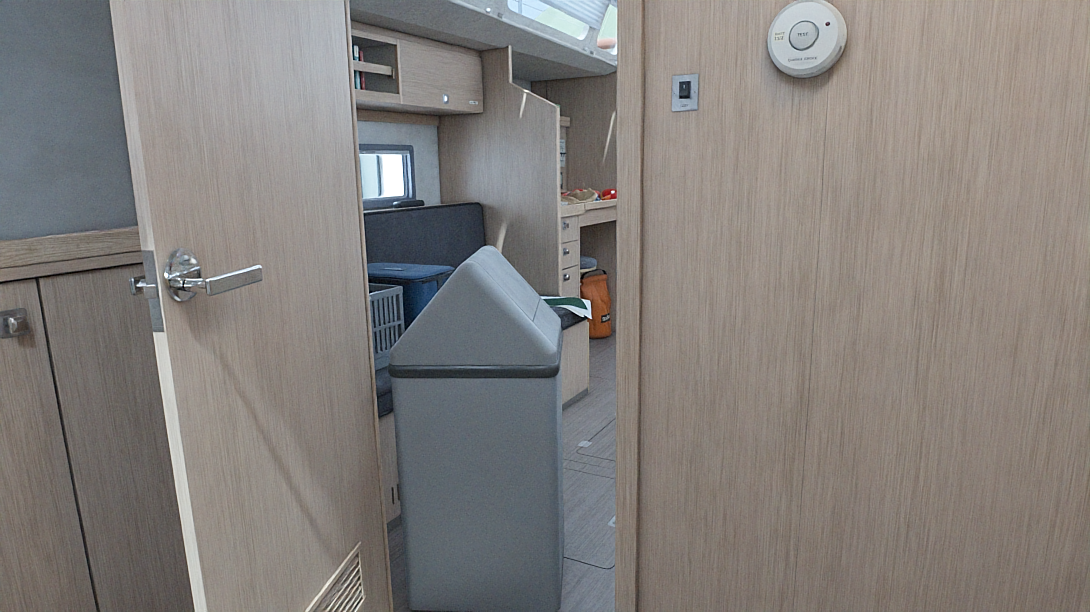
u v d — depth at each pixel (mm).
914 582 973
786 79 929
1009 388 869
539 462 1501
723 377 1054
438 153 3331
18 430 987
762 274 995
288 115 1086
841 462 991
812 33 865
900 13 849
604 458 2452
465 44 2949
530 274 3209
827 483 1007
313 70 1164
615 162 4111
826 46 867
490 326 1442
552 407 1478
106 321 1089
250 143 983
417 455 1513
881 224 906
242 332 971
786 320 991
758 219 983
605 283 4239
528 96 3036
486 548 1552
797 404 1007
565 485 2250
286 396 1093
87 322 1063
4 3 1359
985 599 930
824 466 1004
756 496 1065
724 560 1112
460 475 1517
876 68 874
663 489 1142
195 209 865
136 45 756
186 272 839
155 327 814
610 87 4036
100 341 1083
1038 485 873
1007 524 900
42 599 1032
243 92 963
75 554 1072
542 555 1549
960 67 829
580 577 1742
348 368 1321
